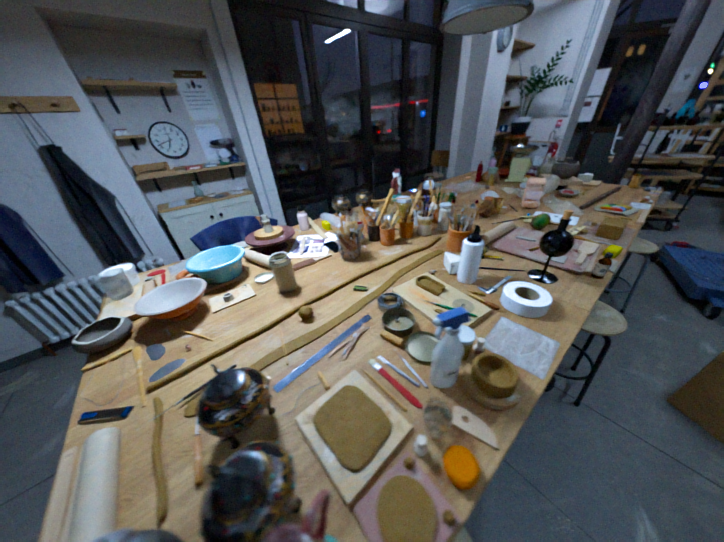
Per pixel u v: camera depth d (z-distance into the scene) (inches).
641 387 54.89
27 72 54.92
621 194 75.36
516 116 165.02
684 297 78.75
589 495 40.26
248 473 14.98
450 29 52.01
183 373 28.77
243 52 82.26
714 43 135.95
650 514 37.96
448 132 151.60
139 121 76.61
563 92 152.46
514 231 55.47
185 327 36.06
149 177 76.16
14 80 54.30
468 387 24.63
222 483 14.64
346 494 18.28
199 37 76.01
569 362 61.42
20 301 65.30
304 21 89.80
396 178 81.07
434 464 19.89
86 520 16.62
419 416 23.16
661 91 93.47
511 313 34.15
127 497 19.35
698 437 46.13
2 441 53.84
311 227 68.26
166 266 53.47
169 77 77.06
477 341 28.33
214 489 14.41
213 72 80.07
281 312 37.57
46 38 54.80
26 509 43.45
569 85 148.65
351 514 17.67
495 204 66.66
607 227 50.51
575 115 159.52
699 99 140.56
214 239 62.15
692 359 59.94
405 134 142.16
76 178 63.36
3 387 66.04
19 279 65.76
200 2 67.38
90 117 62.97
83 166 65.38
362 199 74.31
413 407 23.92
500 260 46.54
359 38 104.91
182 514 18.26
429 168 168.23
